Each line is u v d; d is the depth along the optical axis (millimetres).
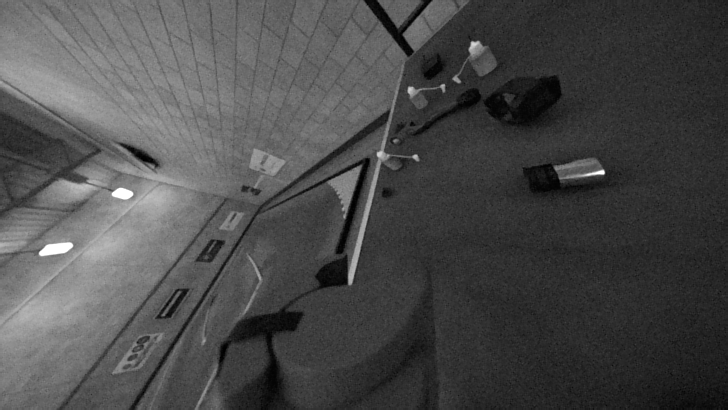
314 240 2300
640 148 135
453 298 176
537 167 154
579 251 131
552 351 118
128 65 2335
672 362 90
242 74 2201
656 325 97
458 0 1297
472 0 575
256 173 5857
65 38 2090
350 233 1720
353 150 3107
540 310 131
